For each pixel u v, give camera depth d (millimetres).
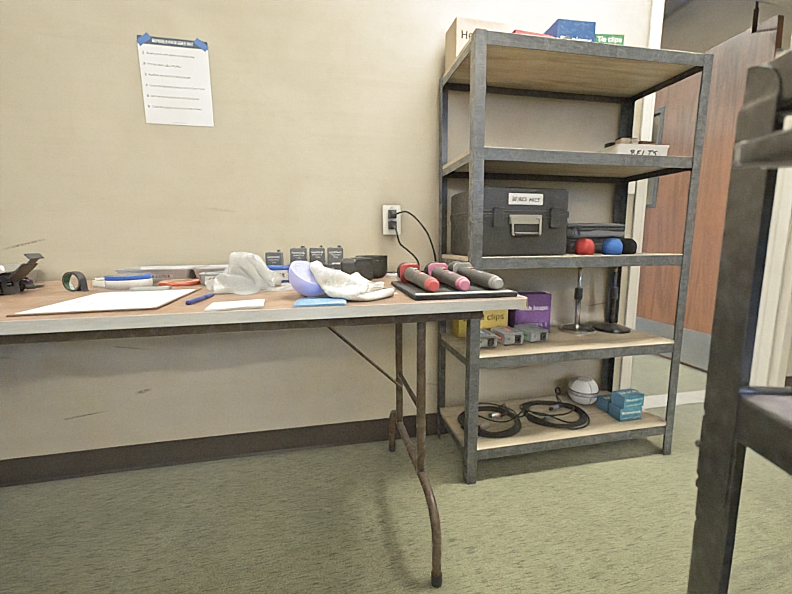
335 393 1522
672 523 1113
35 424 1315
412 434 1615
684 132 2442
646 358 2654
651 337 1470
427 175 1473
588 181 1603
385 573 951
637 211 1679
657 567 965
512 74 1356
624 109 1594
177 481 1329
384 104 1401
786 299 1948
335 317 701
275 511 1174
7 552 1036
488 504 1196
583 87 1476
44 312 651
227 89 1288
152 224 1300
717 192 2247
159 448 1408
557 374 1728
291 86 1328
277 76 1314
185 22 1236
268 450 1495
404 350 1556
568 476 1334
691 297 2431
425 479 1000
